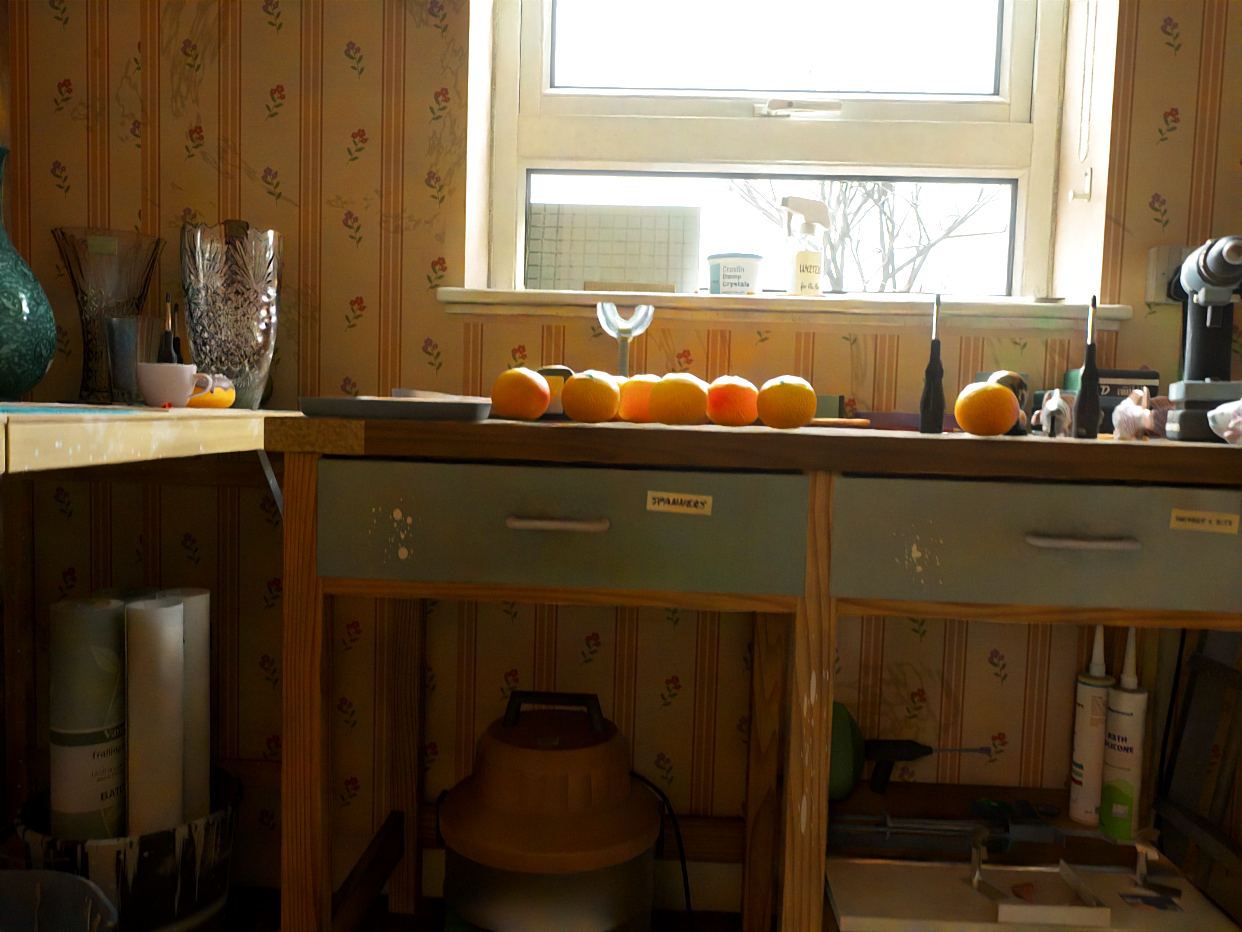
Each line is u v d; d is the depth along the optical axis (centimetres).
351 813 164.3
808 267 166.0
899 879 119.5
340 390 159.5
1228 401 118.0
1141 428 109.7
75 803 127.4
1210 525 103.7
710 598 107.2
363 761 163.6
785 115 174.1
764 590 106.4
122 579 163.3
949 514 104.9
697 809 161.7
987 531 104.9
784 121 173.1
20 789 156.9
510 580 107.5
